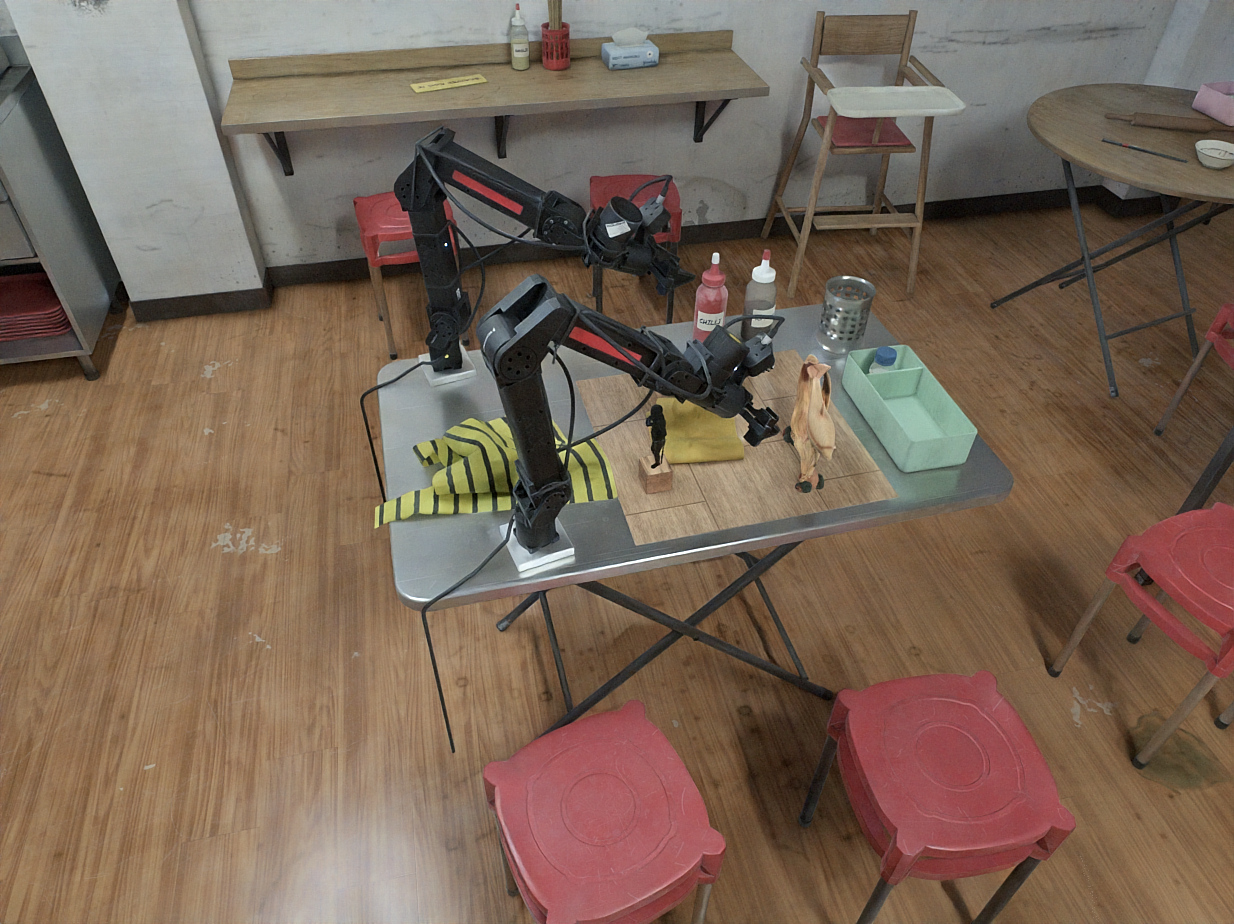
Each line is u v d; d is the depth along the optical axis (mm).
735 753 1896
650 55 2895
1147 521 2437
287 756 1877
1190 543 1743
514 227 3370
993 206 3812
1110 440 2696
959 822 1310
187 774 1844
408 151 3084
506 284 3339
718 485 1451
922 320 3188
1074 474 2578
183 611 2162
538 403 1137
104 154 2727
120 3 2473
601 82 2810
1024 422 2756
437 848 1735
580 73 2870
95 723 1930
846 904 1665
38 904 1647
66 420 2704
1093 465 2609
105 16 2485
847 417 1591
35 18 2451
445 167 1373
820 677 2043
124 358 2950
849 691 1476
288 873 1695
